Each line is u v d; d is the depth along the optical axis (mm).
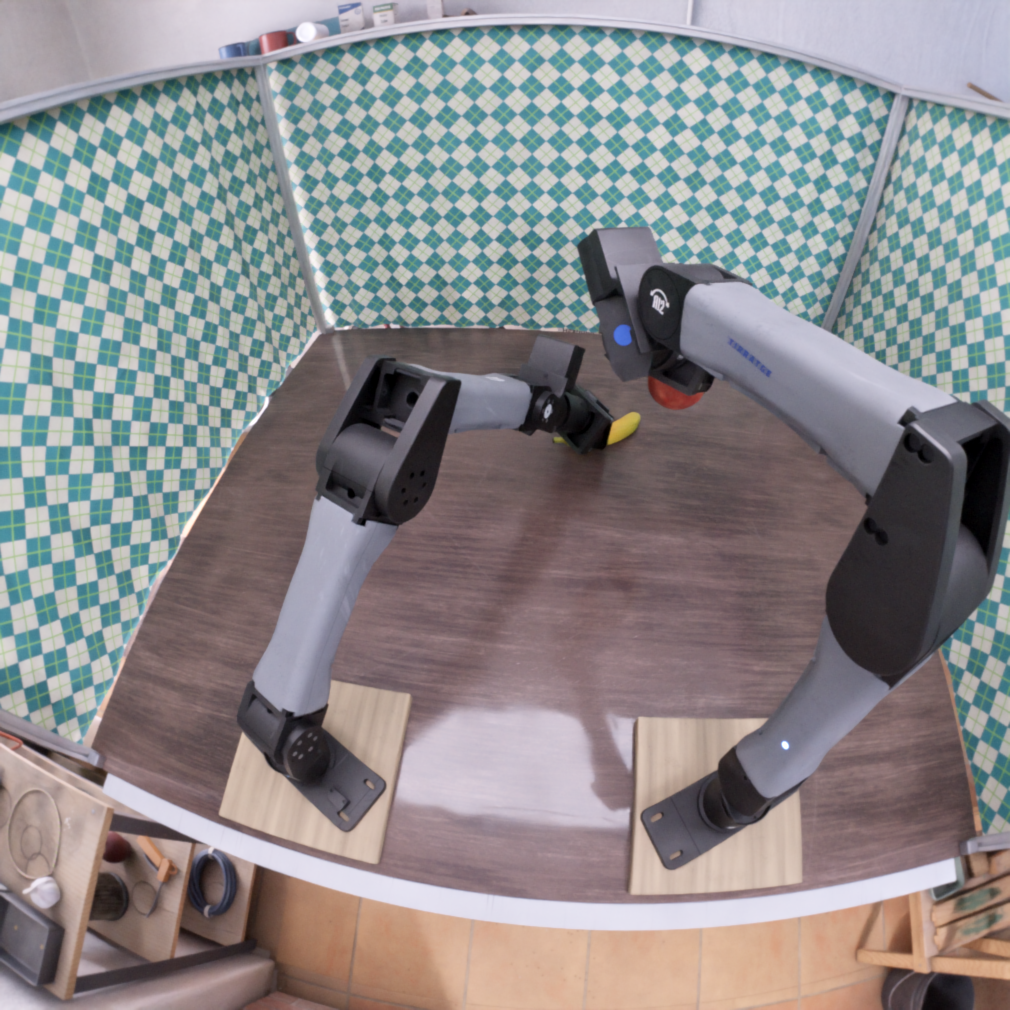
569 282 969
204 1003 579
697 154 690
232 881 969
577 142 719
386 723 511
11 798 525
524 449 807
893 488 154
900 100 467
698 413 864
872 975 741
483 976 904
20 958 342
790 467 771
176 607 624
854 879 362
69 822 524
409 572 660
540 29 549
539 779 482
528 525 706
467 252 934
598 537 688
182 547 695
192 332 677
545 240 893
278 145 721
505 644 589
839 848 390
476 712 535
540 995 863
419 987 879
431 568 663
